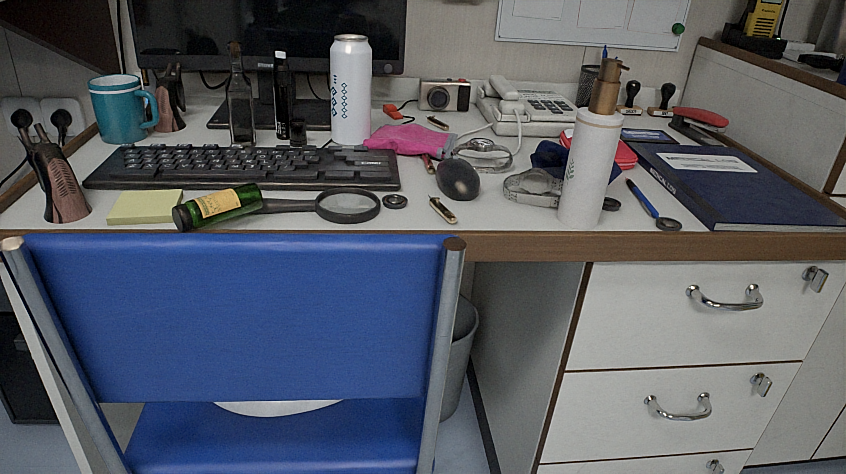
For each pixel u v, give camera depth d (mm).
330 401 787
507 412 1101
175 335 538
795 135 896
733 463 976
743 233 679
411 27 1105
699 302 762
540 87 1168
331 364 583
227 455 703
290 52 954
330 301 528
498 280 1177
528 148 944
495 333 1201
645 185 832
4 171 1171
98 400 588
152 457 691
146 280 493
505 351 1120
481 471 1241
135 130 862
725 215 718
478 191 743
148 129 927
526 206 741
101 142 864
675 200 790
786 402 1080
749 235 677
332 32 944
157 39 920
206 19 912
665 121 1150
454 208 723
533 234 645
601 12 1116
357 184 743
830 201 792
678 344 801
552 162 813
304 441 731
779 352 834
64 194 622
